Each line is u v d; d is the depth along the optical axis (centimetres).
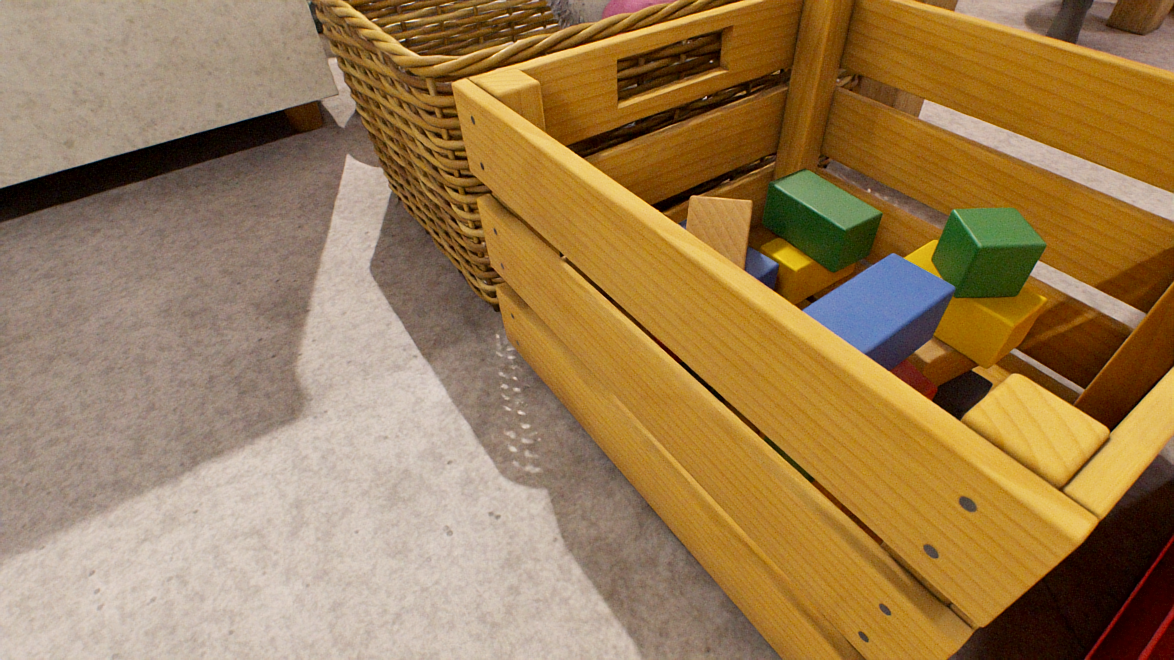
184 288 50.2
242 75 60.2
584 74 32.5
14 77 50.6
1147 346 31.3
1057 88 31.6
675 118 43.6
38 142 54.0
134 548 33.6
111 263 53.0
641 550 32.8
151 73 55.9
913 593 17.7
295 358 44.0
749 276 18.1
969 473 13.5
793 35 40.4
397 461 37.3
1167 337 30.3
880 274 26.4
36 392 42.3
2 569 32.9
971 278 29.0
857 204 36.3
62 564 33.1
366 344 44.8
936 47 35.7
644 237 20.7
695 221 31.4
